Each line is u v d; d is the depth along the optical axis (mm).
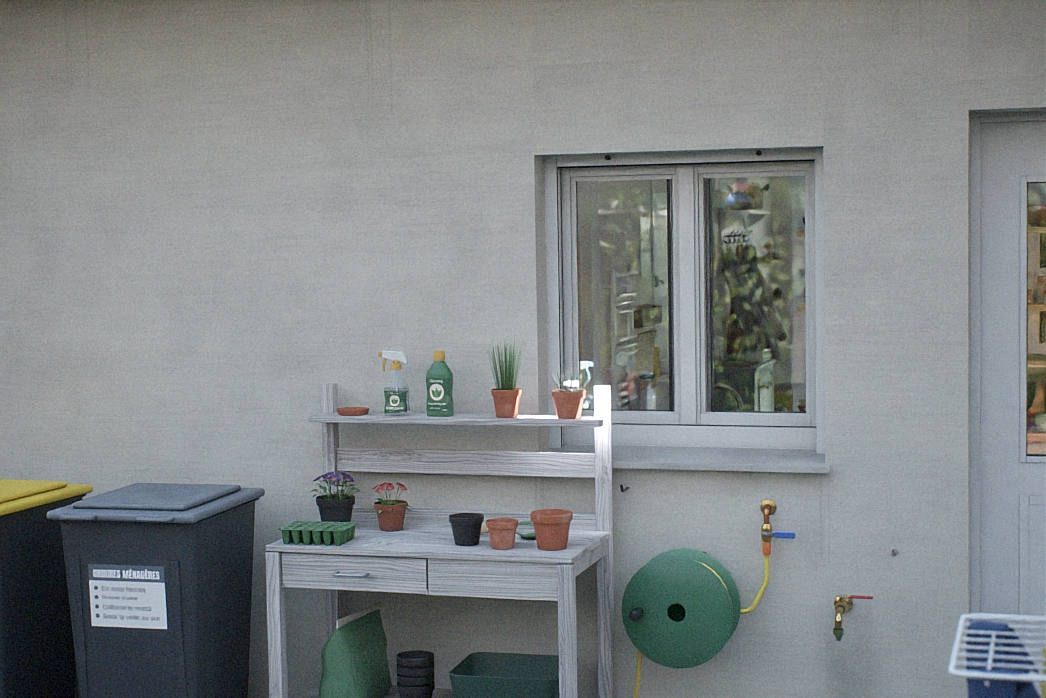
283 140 5843
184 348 6012
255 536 5982
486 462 5624
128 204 6038
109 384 6112
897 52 5216
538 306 5635
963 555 5263
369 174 5758
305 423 5894
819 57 5286
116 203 6052
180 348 6017
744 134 5372
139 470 6100
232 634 5608
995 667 3755
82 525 5361
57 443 6193
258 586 5992
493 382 5679
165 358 6038
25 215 6166
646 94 5456
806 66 5300
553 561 5085
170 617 5324
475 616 5757
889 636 5348
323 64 5780
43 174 6132
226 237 5933
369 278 5785
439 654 5806
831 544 5382
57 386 6176
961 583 5271
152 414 6069
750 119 5363
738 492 5459
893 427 5299
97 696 5422
